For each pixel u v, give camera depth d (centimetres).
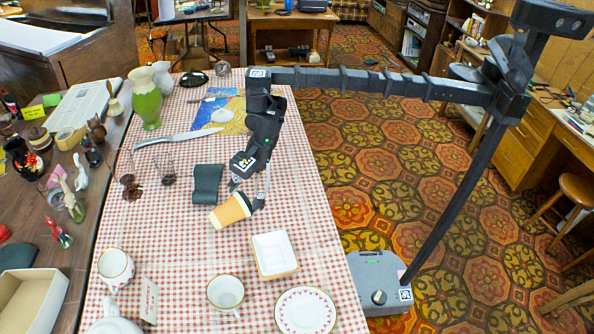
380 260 144.7
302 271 76.0
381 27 387.2
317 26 240.4
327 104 270.9
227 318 65.0
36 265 65.3
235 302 67.4
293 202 92.2
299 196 94.1
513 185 195.6
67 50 143.9
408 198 197.4
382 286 134.4
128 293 65.3
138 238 77.4
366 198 195.0
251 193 93.4
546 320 133.5
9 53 145.7
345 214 184.5
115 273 67.9
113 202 85.1
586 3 164.2
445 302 144.3
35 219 75.6
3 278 57.1
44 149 96.8
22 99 181.3
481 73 74.0
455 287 150.8
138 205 85.6
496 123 74.1
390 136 244.7
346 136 239.6
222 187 94.1
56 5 175.7
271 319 66.0
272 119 64.4
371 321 136.8
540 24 46.1
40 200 81.1
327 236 84.3
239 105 127.1
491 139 76.7
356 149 229.2
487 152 79.6
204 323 63.3
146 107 102.4
